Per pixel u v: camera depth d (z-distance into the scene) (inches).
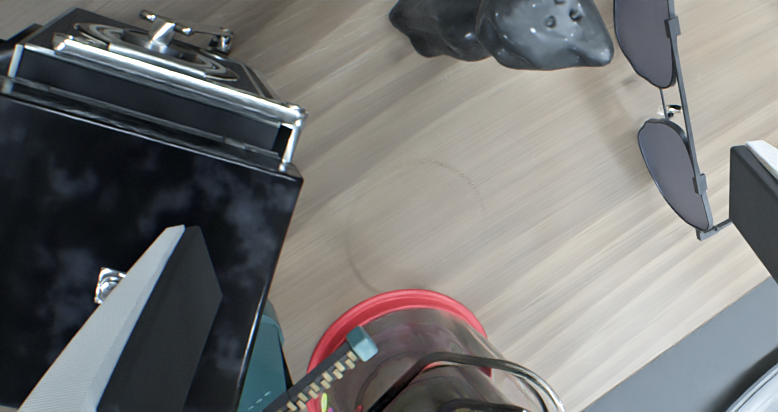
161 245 2.81
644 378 24.02
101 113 4.92
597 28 8.43
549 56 8.47
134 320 2.38
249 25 9.64
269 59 10.02
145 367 2.28
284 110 6.44
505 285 14.05
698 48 14.51
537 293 14.54
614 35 13.35
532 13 8.10
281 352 9.90
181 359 2.61
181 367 2.60
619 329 16.09
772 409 22.26
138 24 8.63
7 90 4.26
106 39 6.32
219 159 5.44
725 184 16.26
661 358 24.18
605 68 13.52
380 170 11.78
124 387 2.09
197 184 5.39
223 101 6.05
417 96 11.68
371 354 9.02
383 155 11.72
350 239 11.91
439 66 11.70
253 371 9.02
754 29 15.10
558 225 14.24
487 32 8.41
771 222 3.26
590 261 14.99
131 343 2.27
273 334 9.90
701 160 15.64
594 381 16.23
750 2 14.78
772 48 15.56
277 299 11.49
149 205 5.20
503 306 14.20
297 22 10.06
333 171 11.31
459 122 12.29
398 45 11.15
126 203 5.07
